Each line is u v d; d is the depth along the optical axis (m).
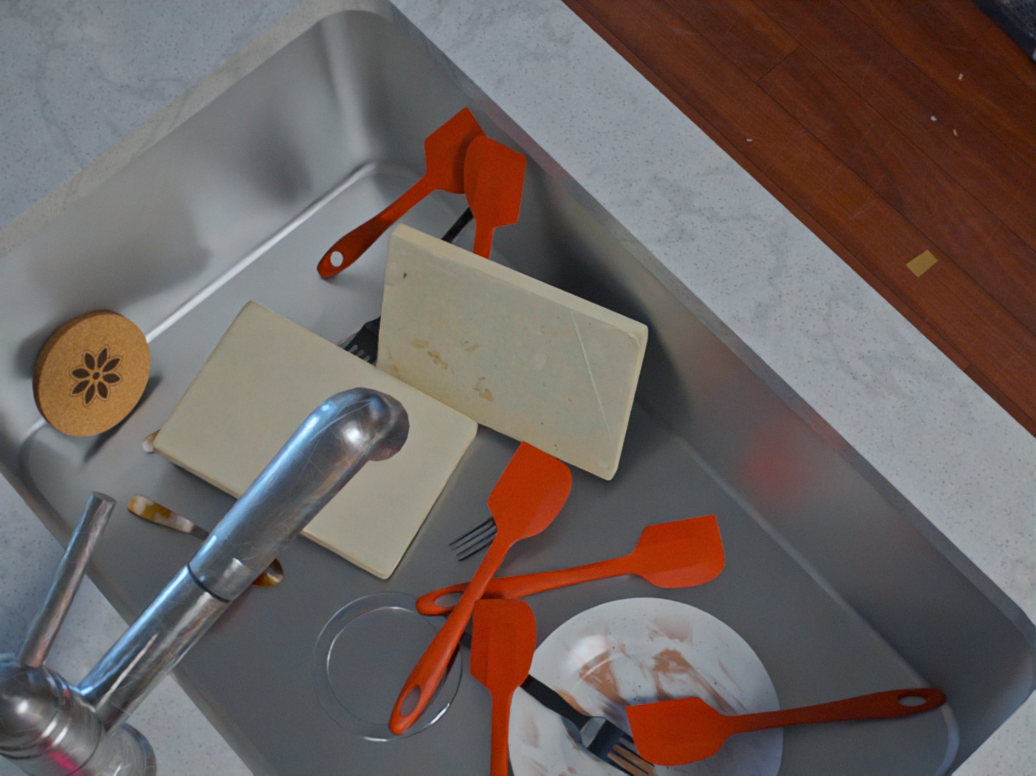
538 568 1.388
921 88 2.311
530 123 1.251
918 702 1.344
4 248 1.247
